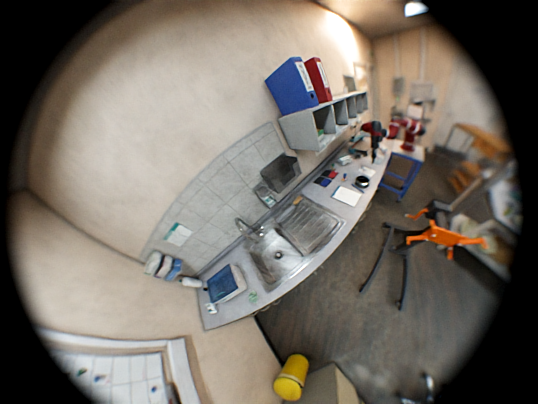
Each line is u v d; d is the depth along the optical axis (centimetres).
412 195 70.3
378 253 77.7
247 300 55.5
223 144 48.6
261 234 85.4
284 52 23.5
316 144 47.0
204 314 57.8
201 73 21.1
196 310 59.3
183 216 56.0
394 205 88.2
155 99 18.4
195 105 30.4
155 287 45.9
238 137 50.2
